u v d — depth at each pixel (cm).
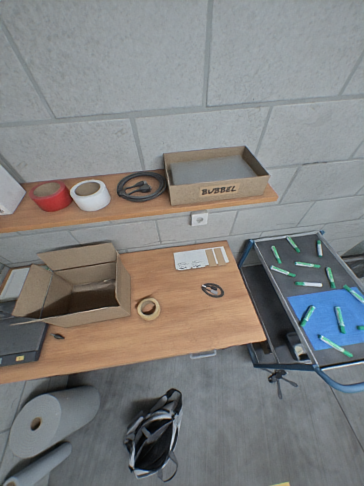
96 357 74.6
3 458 87.3
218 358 147.2
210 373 141.2
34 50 39.1
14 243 88.9
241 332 78.9
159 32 39.5
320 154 71.3
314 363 71.5
